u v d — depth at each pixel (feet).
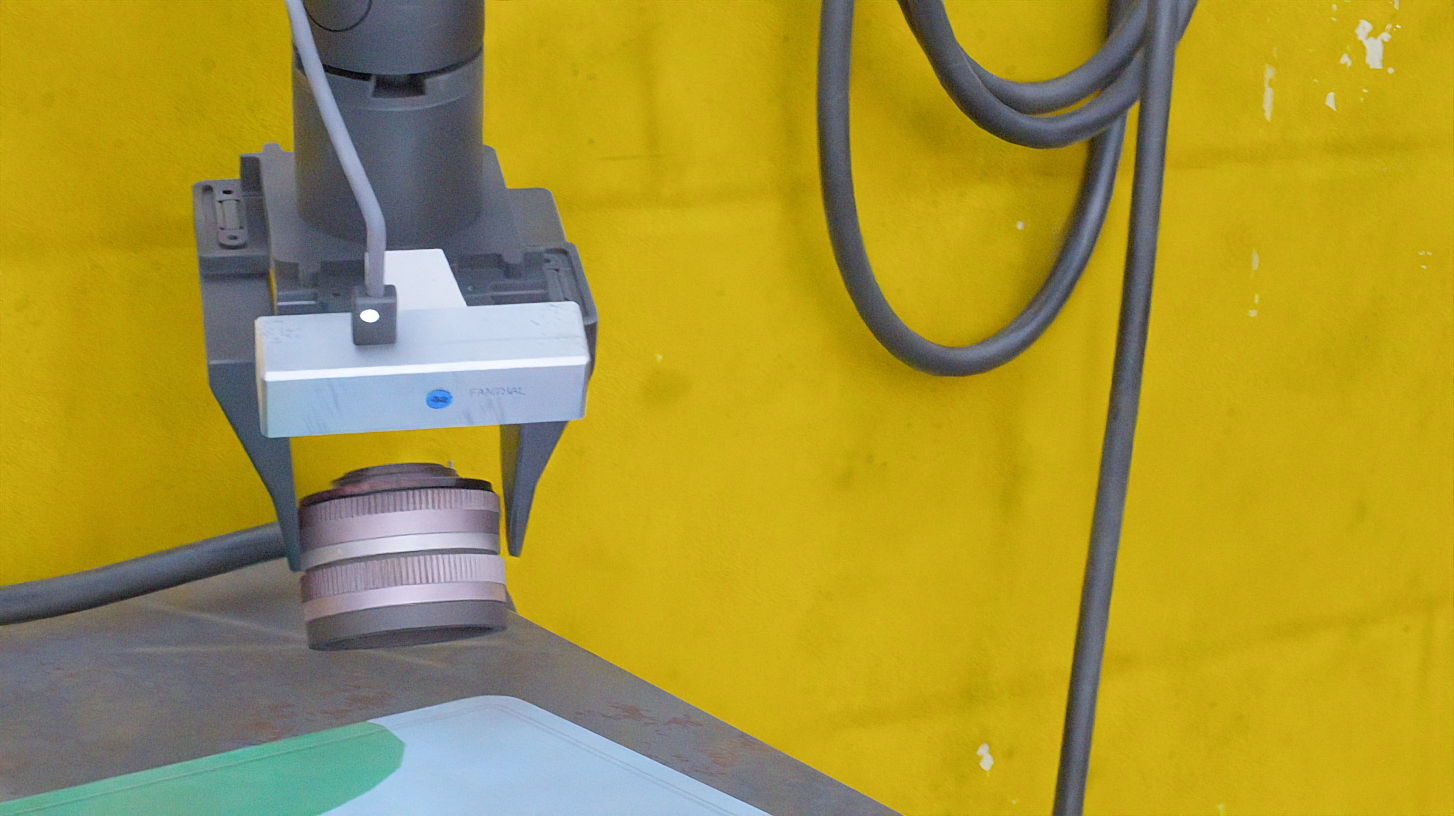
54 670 3.029
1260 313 4.488
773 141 3.881
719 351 3.901
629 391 3.829
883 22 3.947
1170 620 4.512
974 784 4.341
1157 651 4.510
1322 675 4.746
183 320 3.435
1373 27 4.502
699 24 3.773
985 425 4.206
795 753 4.125
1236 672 4.624
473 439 3.704
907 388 4.106
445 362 2.475
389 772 2.733
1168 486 4.449
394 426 2.513
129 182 3.360
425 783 2.705
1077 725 3.923
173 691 2.970
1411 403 4.735
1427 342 4.726
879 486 4.113
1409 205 4.634
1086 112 3.884
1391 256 4.634
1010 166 4.131
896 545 4.154
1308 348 4.566
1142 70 3.829
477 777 2.725
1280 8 4.377
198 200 2.862
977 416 4.193
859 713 4.180
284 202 2.754
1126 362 3.869
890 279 4.047
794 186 3.917
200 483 3.493
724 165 3.843
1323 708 4.764
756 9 3.821
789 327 3.961
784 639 4.070
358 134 2.629
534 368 2.493
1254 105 4.387
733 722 4.048
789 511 4.028
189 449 3.475
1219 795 4.661
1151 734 4.541
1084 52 4.168
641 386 3.839
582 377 2.512
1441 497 4.827
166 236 3.401
